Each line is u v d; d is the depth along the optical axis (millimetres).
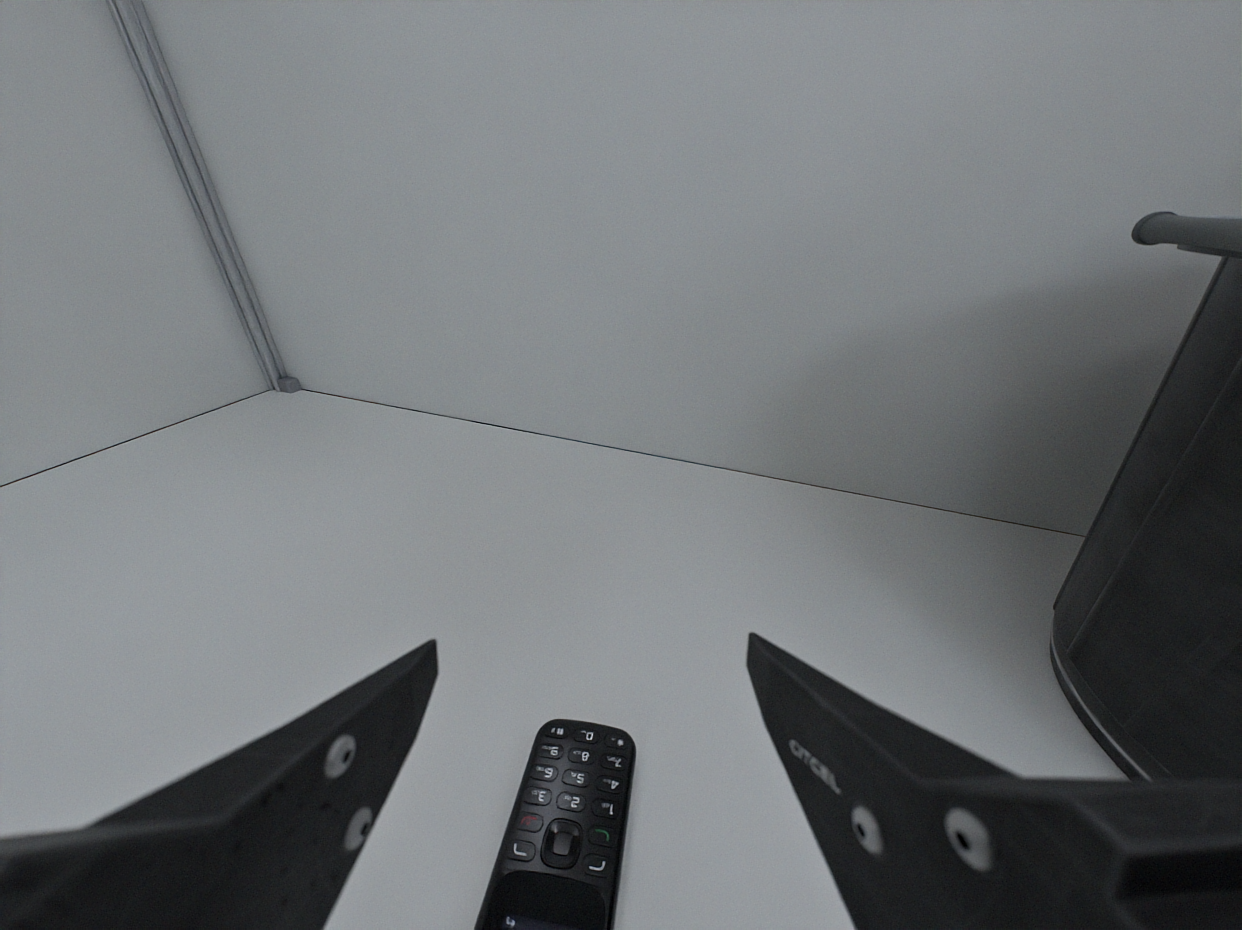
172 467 456
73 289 437
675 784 231
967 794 57
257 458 478
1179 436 212
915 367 398
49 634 288
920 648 310
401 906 187
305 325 578
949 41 295
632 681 279
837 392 429
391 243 485
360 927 182
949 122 314
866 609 338
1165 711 217
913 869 65
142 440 499
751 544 396
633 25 337
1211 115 279
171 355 520
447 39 376
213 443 501
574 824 201
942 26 293
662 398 485
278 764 66
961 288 360
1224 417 191
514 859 190
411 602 324
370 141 436
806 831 217
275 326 594
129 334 482
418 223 464
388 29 384
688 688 277
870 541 408
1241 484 183
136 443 493
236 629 298
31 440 429
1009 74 295
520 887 182
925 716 269
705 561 375
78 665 271
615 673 283
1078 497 414
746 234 384
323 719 77
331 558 357
